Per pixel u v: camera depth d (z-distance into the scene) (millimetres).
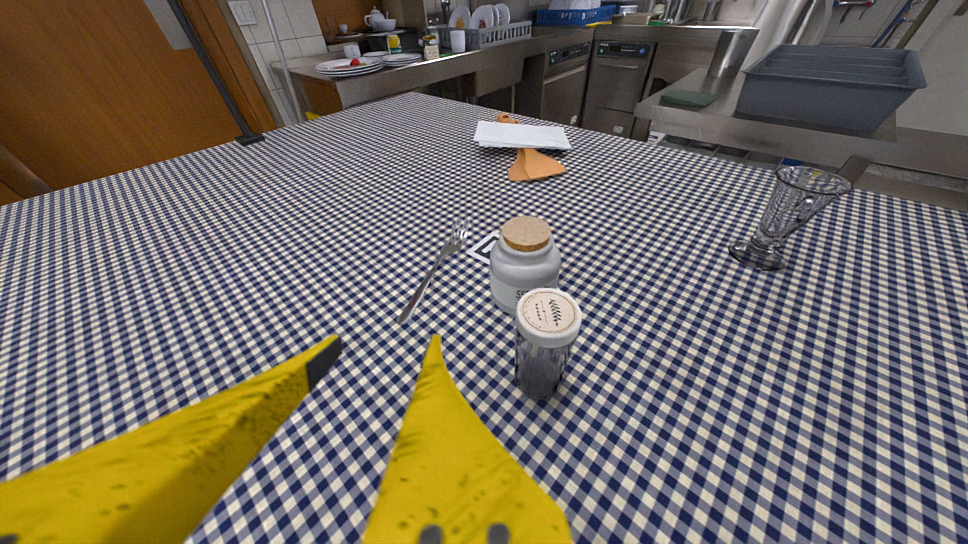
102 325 379
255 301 396
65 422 291
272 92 1654
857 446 246
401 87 1439
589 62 2535
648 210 507
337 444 266
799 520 215
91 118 1403
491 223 501
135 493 62
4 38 1175
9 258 492
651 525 217
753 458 243
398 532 54
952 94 2005
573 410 277
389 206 555
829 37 2059
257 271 440
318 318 370
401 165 683
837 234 439
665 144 1210
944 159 2155
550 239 318
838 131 739
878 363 296
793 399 275
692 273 396
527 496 61
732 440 253
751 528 213
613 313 355
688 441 254
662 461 245
